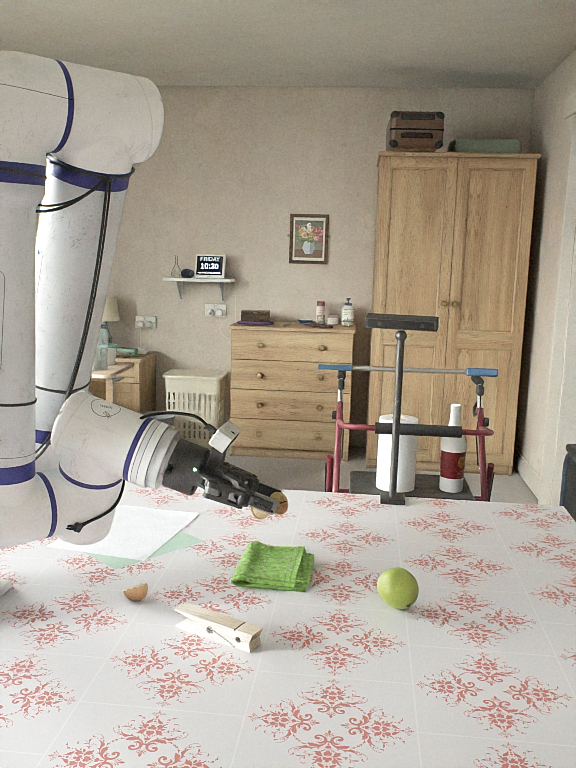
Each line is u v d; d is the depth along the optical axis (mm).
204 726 964
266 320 5046
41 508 1099
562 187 4087
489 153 4374
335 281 5189
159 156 5162
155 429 1110
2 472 1057
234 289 5264
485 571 1468
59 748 914
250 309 5277
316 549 1555
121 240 5282
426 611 1295
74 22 3718
